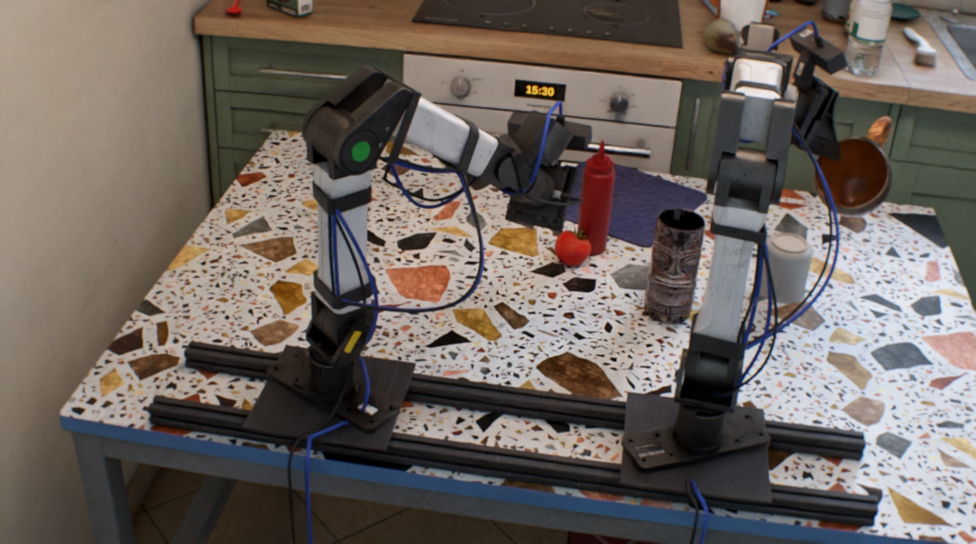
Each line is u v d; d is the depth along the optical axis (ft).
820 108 5.251
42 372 6.167
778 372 5.572
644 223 6.818
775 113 4.257
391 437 4.853
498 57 7.699
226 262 6.208
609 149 7.718
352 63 8.031
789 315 4.641
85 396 5.114
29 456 6.090
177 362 5.387
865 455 5.035
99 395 5.128
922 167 7.812
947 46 8.192
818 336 5.870
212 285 5.997
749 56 4.830
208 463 5.025
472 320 5.840
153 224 7.638
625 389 5.394
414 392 5.219
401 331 5.720
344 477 4.929
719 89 7.737
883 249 6.732
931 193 7.903
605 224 6.393
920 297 6.266
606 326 5.855
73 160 6.282
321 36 7.787
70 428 5.019
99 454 5.118
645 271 6.356
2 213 5.529
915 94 7.413
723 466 4.752
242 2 8.140
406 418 5.121
